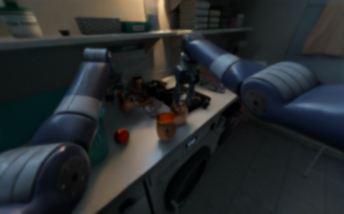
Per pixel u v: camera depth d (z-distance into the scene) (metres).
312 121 0.162
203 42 0.378
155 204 0.693
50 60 0.634
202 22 0.984
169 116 0.567
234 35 1.726
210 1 1.283
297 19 1.282
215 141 1.405
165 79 1.186
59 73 0.676
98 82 0.295
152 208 0.714
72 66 0.703
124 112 0.722
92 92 0.270
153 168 0.476
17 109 0.481
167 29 1.048
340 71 1.202
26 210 0.118
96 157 0.445
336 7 1.060
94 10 0.681
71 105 0.231
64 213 0.154
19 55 0.560
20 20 0.426
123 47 0.850
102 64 0.329
